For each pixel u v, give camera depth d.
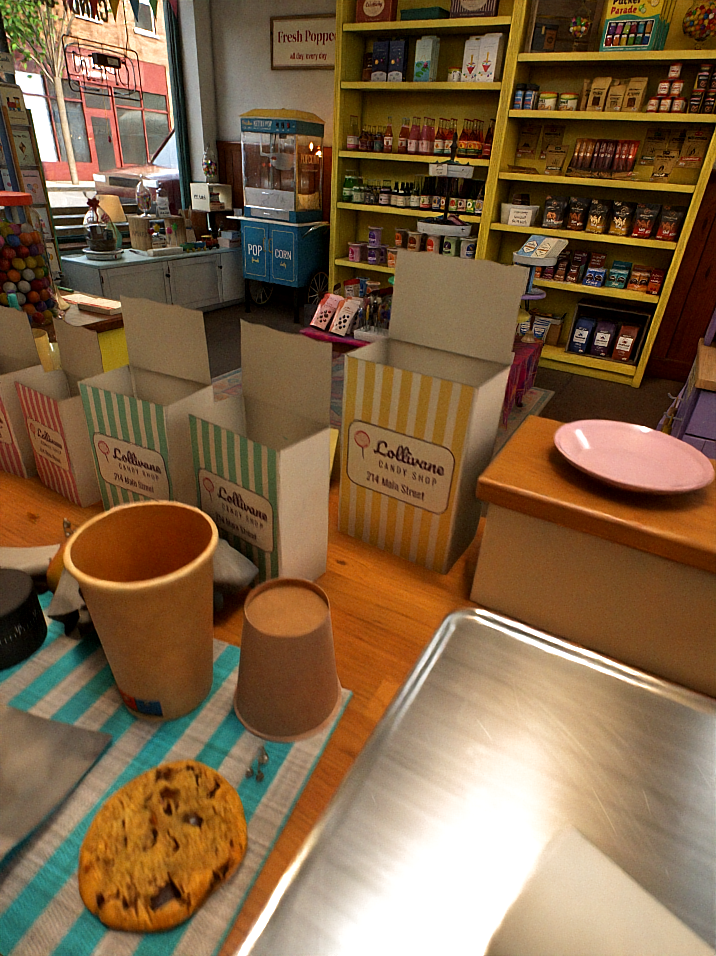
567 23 3.431
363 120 4.393
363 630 0.472
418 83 3.779
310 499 0.473
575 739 0.265
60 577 0.432
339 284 3.270
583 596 0.451
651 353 4.099
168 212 4.602
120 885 0.289
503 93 3.558
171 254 4.487
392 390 0.488
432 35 3.920
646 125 3.550
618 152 3.566
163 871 0.295
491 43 3.490
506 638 0.320
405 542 0.552
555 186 3.938
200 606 0.350
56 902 0.289
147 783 0.337
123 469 0.535
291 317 5.036
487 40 3.493
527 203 3.879
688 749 0.264
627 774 0.251
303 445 0.436
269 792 0.345
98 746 0.361
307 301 4.838
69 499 0.617
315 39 4.347
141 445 0.507
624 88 3.292
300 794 0.347
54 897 0.291
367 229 4.754
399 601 0.506
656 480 0.447
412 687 0.284
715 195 3.541
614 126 3.632
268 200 4.528
